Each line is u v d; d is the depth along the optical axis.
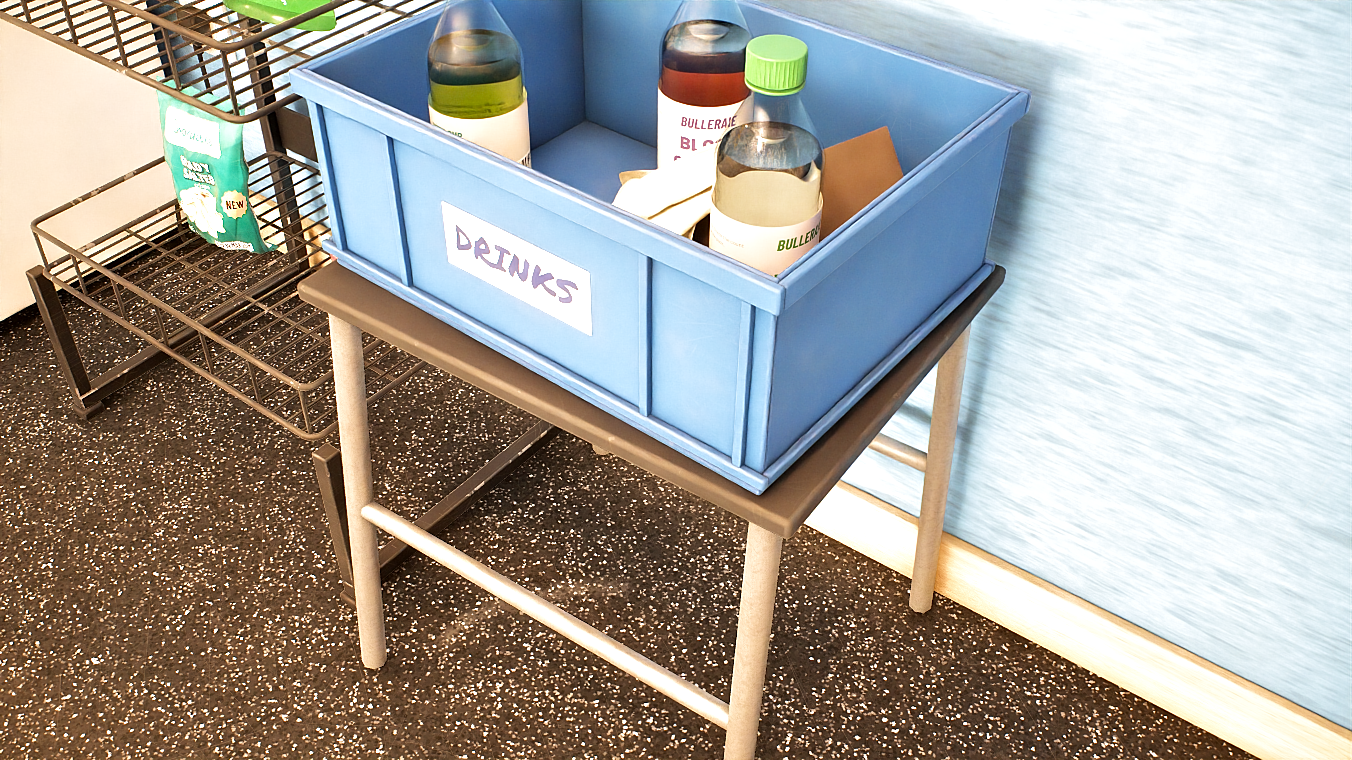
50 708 1.067
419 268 0.812
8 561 1.197
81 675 1.095
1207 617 1.012
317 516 1.249
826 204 0.789
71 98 1.402
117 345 1.458
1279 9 0.737
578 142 1.005
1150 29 0.792
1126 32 0.802
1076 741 1.053
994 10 0.851
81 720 1.058
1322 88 0.745
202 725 1.057
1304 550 0.922
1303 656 0.973
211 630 1.136
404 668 1.107
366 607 1.045
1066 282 0.930
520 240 0.725
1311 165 0.773
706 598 1.173
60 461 1.305
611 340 0.718
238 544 1.218
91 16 1.381
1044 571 1.098
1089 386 0.966
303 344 1.462
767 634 0.773
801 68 0.656
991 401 1.035
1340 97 0.741
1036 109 0.871
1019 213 0.924
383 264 0.839
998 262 0.958
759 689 0.802
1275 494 0.913
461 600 1.168
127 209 1.524
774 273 0.714
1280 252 0.815
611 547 1.221
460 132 0.794
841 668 1.112
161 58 1.567
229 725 1.058
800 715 1.073
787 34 0.857
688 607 1.164
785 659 1.119
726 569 1.201
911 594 1.141
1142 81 0.813
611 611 1.160
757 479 0.689
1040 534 1.078
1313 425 0.865
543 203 0.684
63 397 1.385
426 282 0.815
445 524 1.219
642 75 0.965
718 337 0.657
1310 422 0.865
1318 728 0.983
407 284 0.822
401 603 1.164
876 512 1.172
